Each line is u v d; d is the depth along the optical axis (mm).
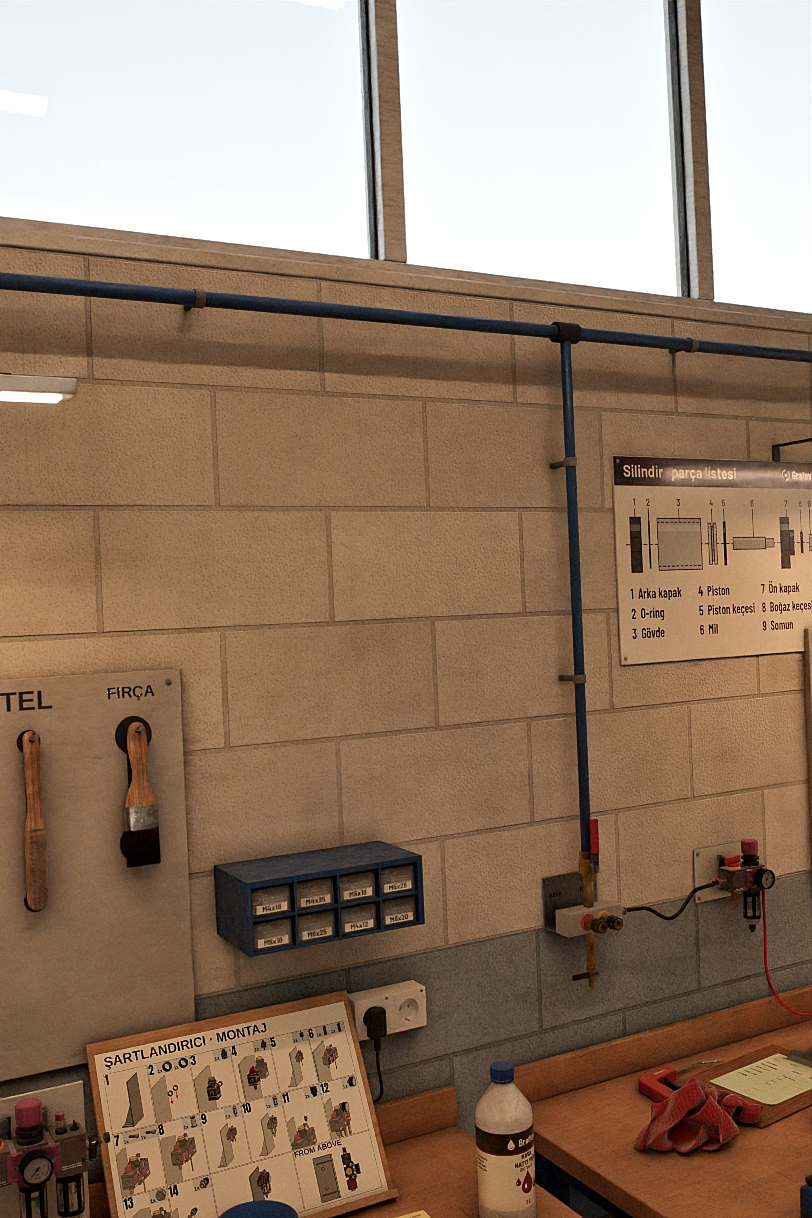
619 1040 2260
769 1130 1997
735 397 2455
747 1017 2416
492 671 2149
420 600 2079
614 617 2289
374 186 2188
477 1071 2119
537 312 2213
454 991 2098
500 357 2170
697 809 2384
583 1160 1921
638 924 2305
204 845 1878
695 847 2380
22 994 1719
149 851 1781
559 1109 2120
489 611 2149
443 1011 2087
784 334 2529
